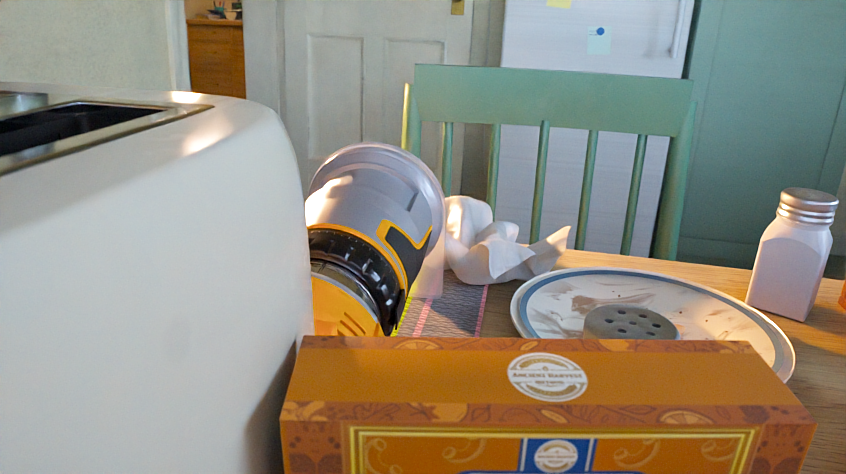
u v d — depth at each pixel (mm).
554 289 493
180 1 1968
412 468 155
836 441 349
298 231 183
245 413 150
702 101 2222
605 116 856
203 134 148
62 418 90
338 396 156
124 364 104
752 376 166
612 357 174
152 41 1873
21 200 98
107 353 100
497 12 2691
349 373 165
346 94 2798
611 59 2049
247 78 2919
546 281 497
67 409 91
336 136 2877
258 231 152
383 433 150
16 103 172
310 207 387
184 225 122
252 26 2828
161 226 115
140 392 108
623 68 2051
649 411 153
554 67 2096
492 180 892
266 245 157
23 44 1406
